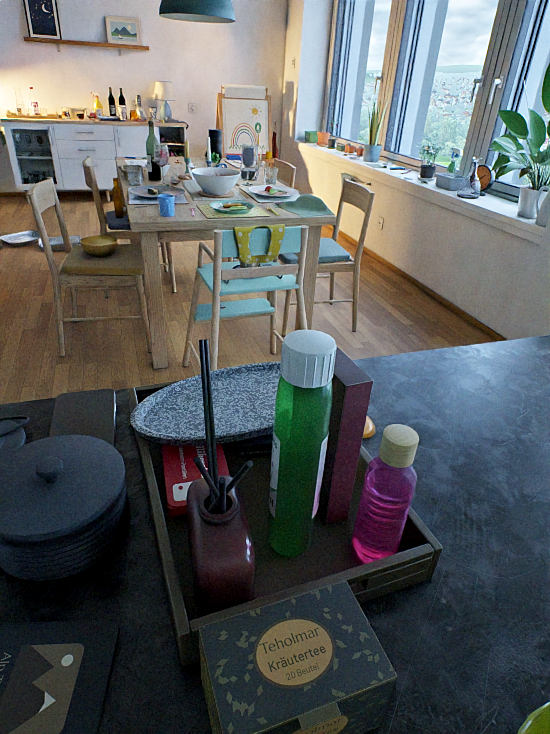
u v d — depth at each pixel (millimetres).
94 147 4984
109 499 396
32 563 381
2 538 365
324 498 443
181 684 337
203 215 2075
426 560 400
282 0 5215
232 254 1758
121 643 359
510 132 2760
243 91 5119
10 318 2772
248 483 497
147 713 321
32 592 390
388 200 3805
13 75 4829
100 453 442
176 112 5447
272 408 545
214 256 1741
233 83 5476
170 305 3044
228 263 2112
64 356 2438
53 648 349
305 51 5080
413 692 341
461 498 506
